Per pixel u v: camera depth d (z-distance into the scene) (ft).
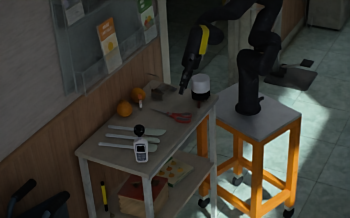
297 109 13.371
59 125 7.661
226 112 9.411
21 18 6.604
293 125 9.262
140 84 9.312
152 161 7.775
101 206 8.952
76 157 8.179
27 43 6.792
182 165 9.620
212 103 8.904
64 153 7.901
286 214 10.329
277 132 9.030
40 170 7.512
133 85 9.125
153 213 8.037
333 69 14.800
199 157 9.844
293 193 10.133
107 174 9.034
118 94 8.794
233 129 9.149
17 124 6.959
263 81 14.472
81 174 8.263
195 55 8.087
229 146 12.344
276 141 12.404
